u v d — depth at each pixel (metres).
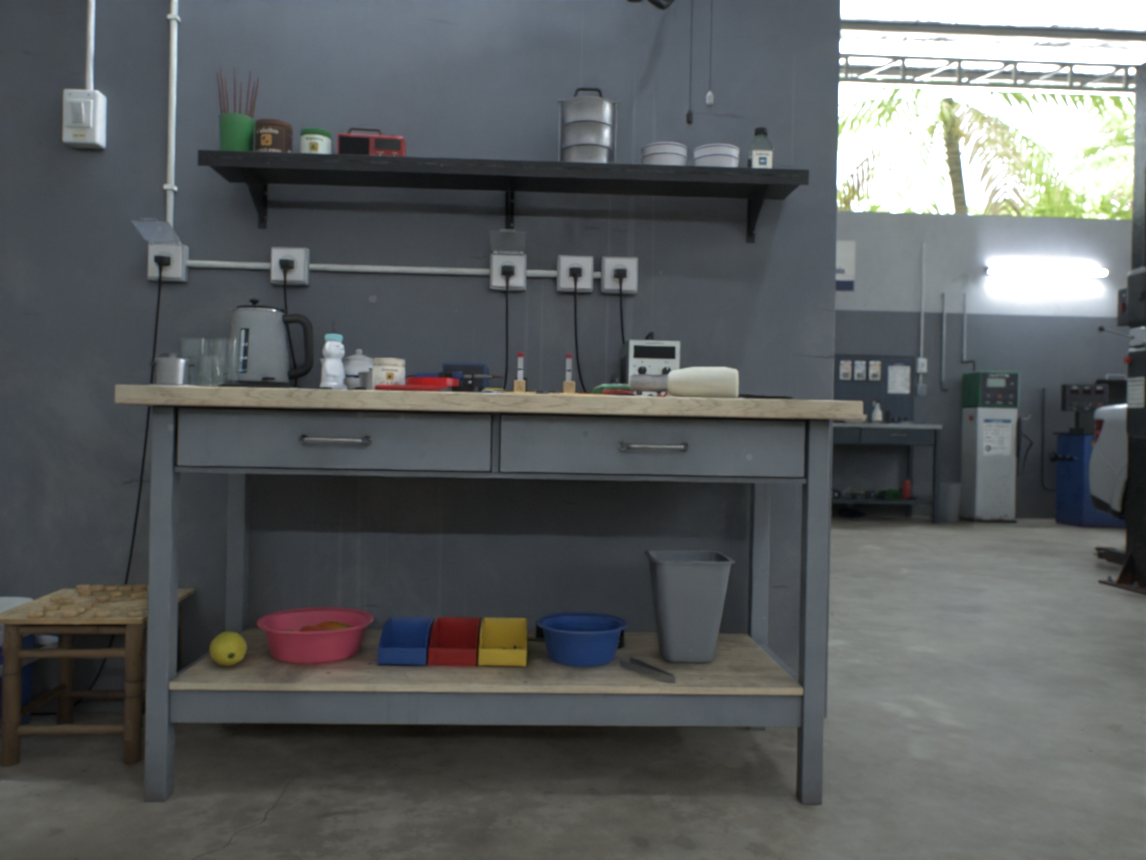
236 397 1.720
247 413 1.776
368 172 2.198
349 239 2.333
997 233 8.578
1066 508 8.064
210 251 2.319
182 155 2.316
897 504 8.538
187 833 1.641
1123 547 6.406
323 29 2.331
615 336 2.361
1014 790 1.922
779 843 1.649
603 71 2.360
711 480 1.828
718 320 2.373
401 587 2.339
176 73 2.315
